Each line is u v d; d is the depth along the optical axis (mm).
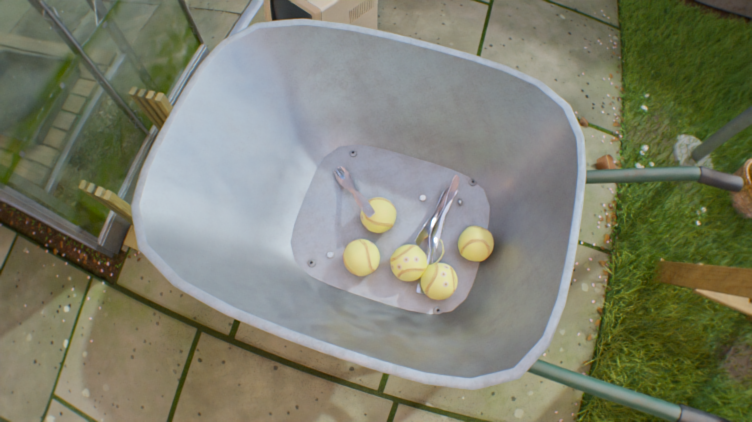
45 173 1039
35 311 1192
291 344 1179
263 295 738
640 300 1203
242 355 1167
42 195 1013
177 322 1196
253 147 890
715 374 1106
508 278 800
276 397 1128
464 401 1122
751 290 766
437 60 818
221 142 835
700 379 1083
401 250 857
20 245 1273
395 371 608
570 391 1119
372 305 867
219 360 1161
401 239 932
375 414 1113
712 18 1653
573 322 1189
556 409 1103
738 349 1116
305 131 974
